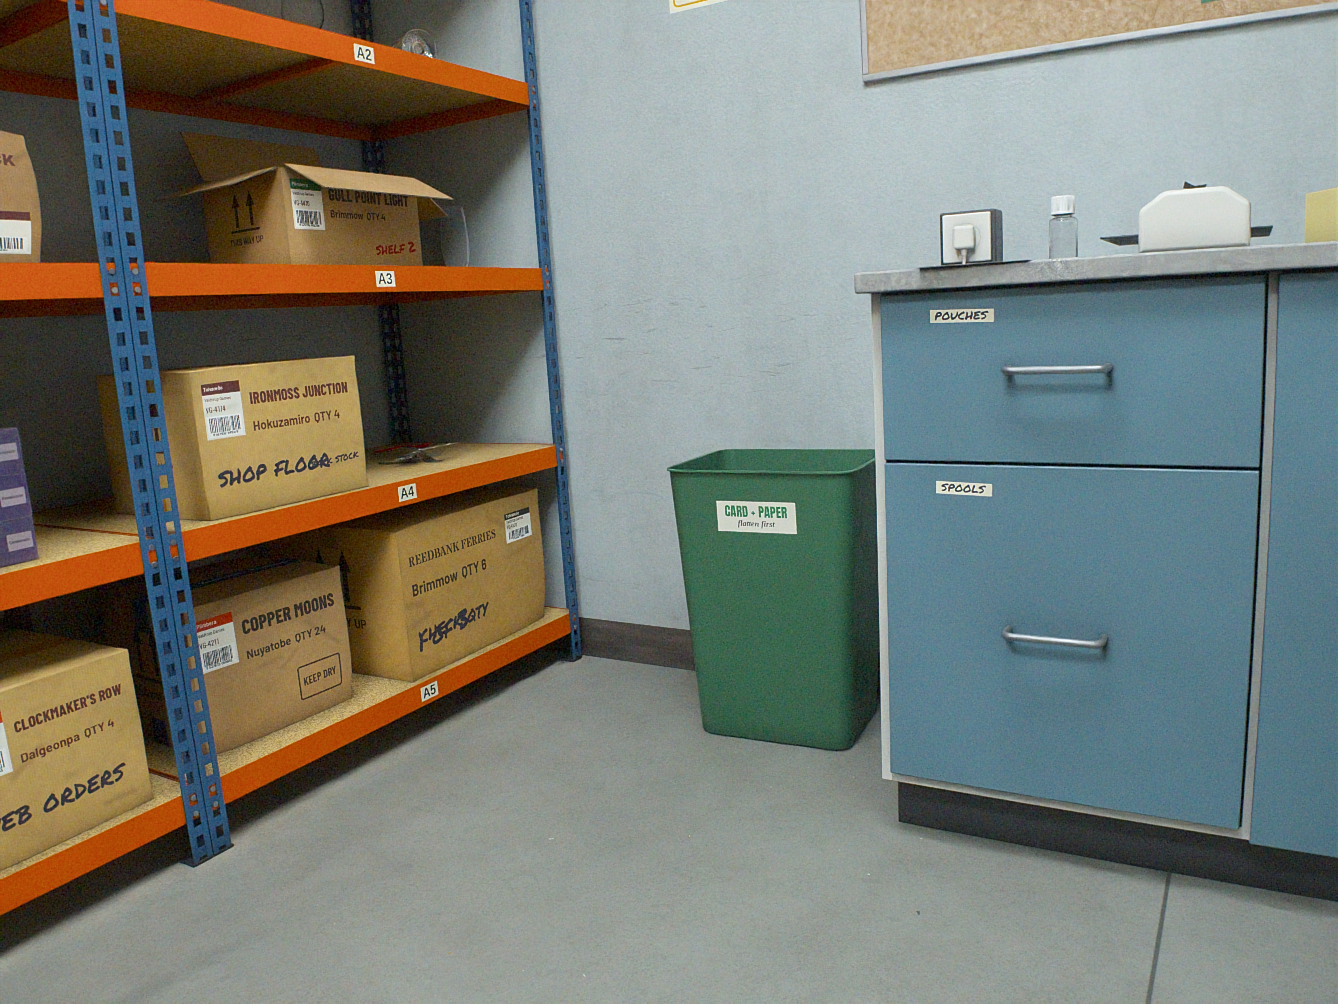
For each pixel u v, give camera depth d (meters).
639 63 2.233
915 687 1.526
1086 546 1.361
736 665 1.996
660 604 2.475
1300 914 1.320
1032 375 1.356
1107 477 1.331
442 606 2.173
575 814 1.756
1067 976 1.240
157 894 1.554
